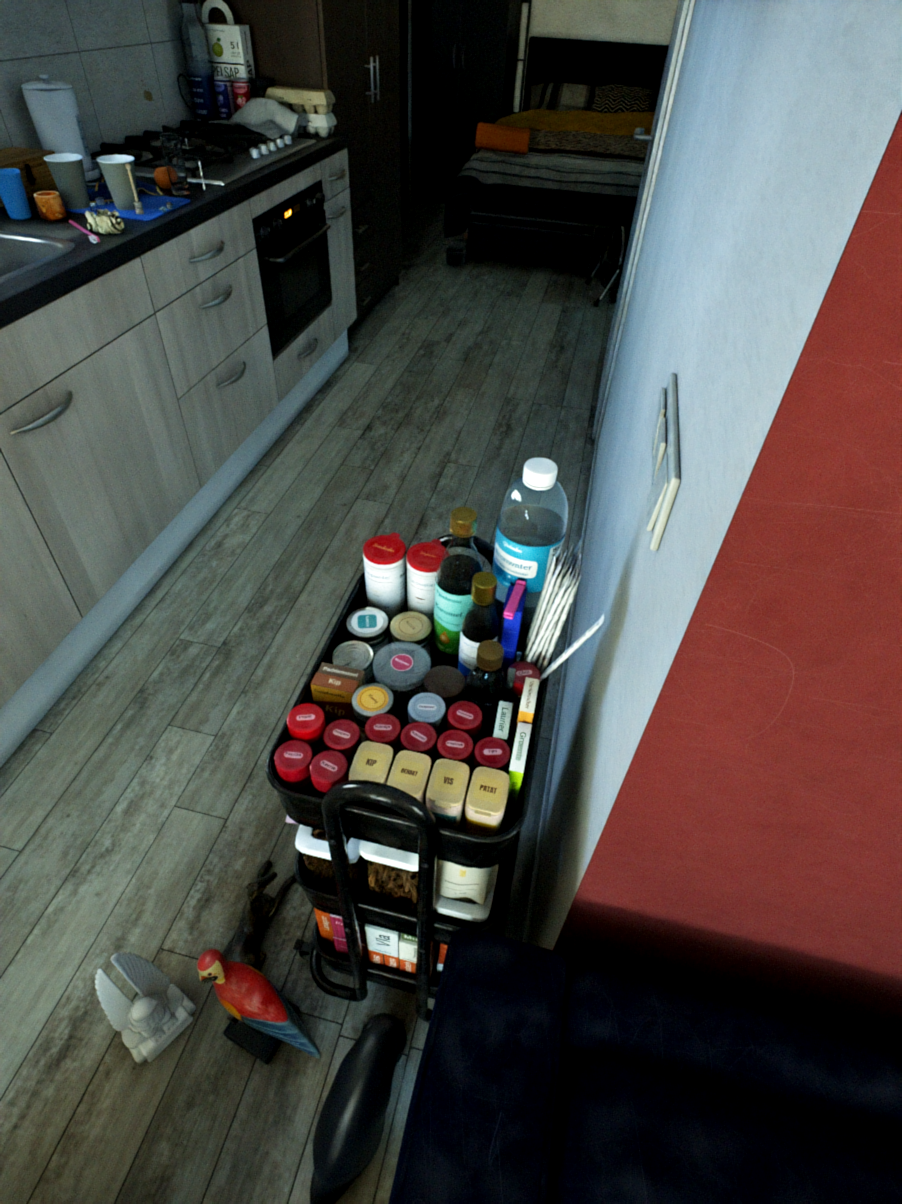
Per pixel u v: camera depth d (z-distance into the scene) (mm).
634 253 2271
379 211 3441
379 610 952
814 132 362
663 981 843
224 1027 1203
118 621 1895
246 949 1257
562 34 5106
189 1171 1058
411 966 1071
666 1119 581
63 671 1711
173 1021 1167
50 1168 1055
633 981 675
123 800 1518
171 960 1280
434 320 3670
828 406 324
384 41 3084
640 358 1302
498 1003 643
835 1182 553
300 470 2533
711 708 487
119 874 1395
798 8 464
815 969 724
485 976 661
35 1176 1047
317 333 2743
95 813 1492
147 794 1531
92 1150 1072
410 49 4857
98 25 2080
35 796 1516
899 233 272
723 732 501
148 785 1547
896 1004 735
